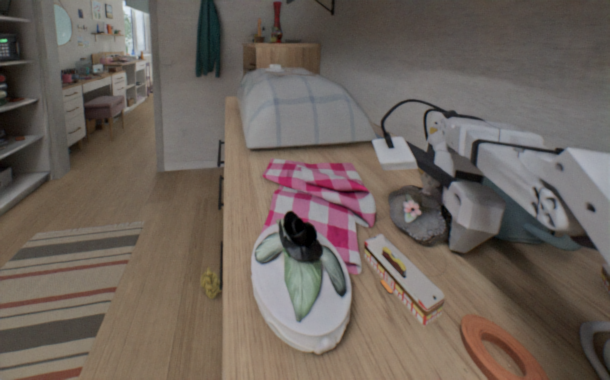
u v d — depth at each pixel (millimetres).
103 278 985
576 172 101
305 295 172
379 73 643
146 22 5515
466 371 162
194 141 1821
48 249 1124
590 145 271
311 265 186
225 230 285
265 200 339
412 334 183
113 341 781
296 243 194
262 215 310
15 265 1043
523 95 332
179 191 1568
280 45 1004
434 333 184
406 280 203
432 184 261
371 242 242
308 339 159
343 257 236
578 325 189
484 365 160
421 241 255
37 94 1614
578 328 187
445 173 229
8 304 888
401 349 174
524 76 331
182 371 709
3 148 1406
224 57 1773
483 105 384
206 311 867
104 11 3402
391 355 171
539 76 315
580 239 108
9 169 1540
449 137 218
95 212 1375
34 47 1576
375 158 461
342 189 319
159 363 727
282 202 321
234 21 1750
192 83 1765
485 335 178
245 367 165
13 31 1548
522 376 160
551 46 303
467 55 408
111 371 709
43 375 698
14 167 1651
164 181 1681
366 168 425
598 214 91
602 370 159
